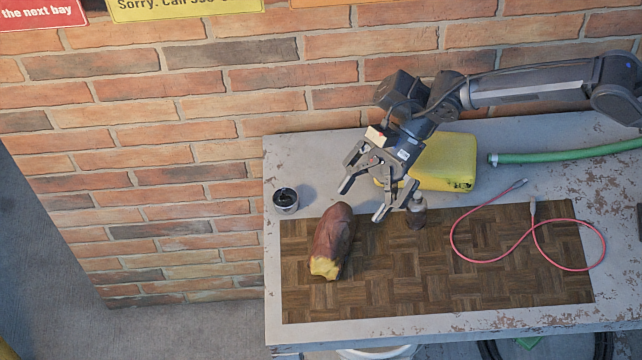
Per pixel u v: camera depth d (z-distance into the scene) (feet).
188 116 5.758
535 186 5.510
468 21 5.128
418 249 5.318
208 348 7.874
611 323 5.053
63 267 8.413
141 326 8.030
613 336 6.941
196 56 5.271
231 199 6.637
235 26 5.071
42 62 5.251
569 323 5.006
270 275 5.288
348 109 5.776
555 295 5.100
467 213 5.417
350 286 5.213
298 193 5.591
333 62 5.376
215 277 7.699
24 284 8.340
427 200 5.503
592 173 5.535
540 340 6.837
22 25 4.770
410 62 5.410
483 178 5.565
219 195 6.582
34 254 8.511
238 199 6.642
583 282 5.133
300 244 5.387
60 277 8.357
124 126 5.815
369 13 5.033
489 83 4.707
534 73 4.587
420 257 5.288
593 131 5.707
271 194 5.599
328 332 5.067
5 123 5.728
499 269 5.212
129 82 5.442
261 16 5.012
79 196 6.503
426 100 4.996
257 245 7.253
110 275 7.574
